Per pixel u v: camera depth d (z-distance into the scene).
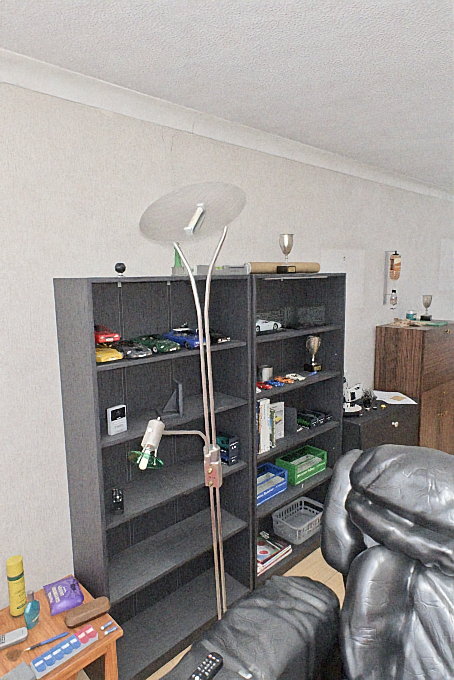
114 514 1.679
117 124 1.772
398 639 1.214
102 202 1.759
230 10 1.214
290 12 1.228
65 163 1.644
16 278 1.564
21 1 1.165
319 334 2.709
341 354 2.609
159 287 1.968
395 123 2.165
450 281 4.392
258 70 1.573
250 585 2.210
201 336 1.426
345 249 3.019
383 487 1.271
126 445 1.929
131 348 1.654
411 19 1.275
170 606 2.111
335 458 2.726
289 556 2.464
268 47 1.415
